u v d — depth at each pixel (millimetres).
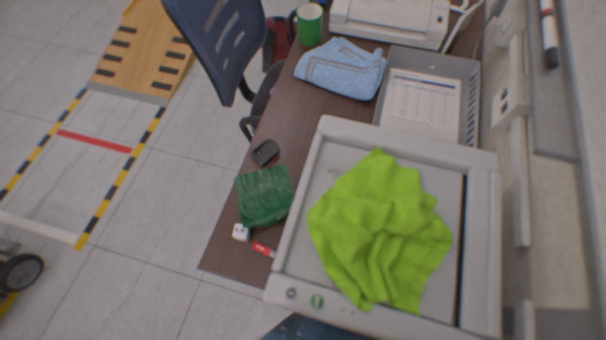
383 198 476
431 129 745
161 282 1311
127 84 1804
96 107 1750
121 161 1586
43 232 1421
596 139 379
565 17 504
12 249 1180
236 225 612
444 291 422
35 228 1430
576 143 403
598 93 395
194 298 1279
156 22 1924
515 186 520
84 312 1263
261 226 609
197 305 1267
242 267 610
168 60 1833
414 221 431
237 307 1260
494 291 398
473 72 785
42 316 1259
